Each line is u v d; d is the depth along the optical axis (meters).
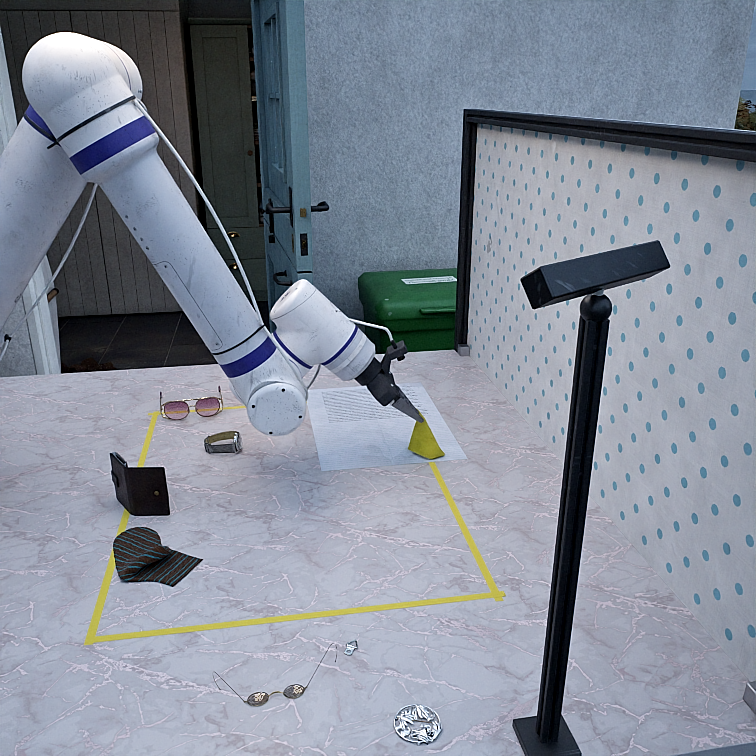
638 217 1.107
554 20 2.737
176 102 4.874
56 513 1.286
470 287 1.988
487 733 0.843
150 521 1.261
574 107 2.867
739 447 0.906
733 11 2.820
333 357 1.348
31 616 1.033
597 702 0.885
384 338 2.511
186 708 0.879
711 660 0.948
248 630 1.006
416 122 2.801
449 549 1.181
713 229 0.929
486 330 1.875
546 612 1.038
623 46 2.809
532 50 2.766
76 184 1.188
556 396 1.459
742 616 0.921
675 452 1.049
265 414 1.206
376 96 2.745
